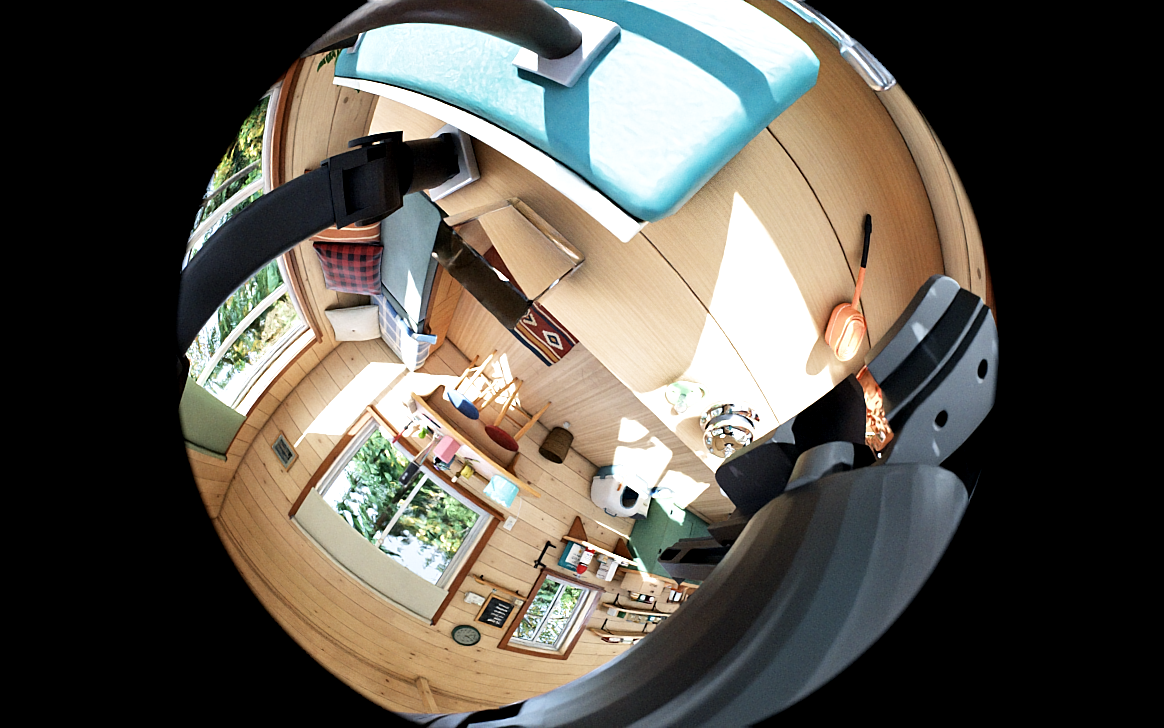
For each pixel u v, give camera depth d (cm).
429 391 168.1
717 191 15.4
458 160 19.4
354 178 10.1
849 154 7.2
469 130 5.4
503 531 160.1
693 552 7.0
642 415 162.1
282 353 78.9
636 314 25.6
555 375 171.6
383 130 19.4
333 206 9.7
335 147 38.7
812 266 14.9
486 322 166.7
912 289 8.8
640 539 210.3
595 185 5.7
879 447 11.1
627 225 6.0
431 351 183.8
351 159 8.6
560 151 5.1
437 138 16.8
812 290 16.0
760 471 5.4
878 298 12.1
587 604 161.0
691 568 6.0
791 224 14.0
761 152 11.7
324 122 24.2
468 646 82.1
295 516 58.7
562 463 221.6
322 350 117.3
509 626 112.4
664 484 215.5
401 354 157.0
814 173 10.3
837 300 15.0
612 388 156.9
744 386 25.2
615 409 169.1
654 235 19.9
